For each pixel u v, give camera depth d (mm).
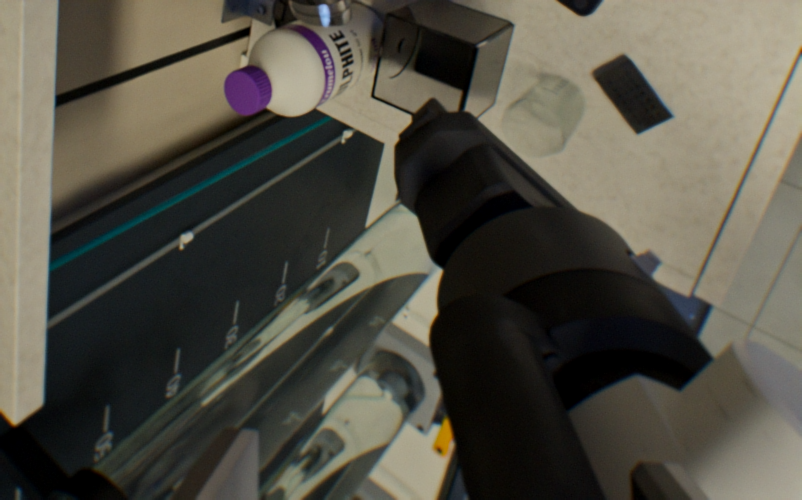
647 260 274
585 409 215
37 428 645
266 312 962
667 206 543
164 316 756
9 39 297
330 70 582
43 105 313
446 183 343
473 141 349
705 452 178
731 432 175
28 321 353
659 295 255
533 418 192
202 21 712
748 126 499
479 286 274
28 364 363
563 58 567
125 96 658
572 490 173
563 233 278
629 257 275
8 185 323
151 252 696
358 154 1034
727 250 527
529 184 350
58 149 612
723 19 495
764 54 485
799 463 162
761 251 1317
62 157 619
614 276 255
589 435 209
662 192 543
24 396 369
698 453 179
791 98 483
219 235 791
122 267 666
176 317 776
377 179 1130
